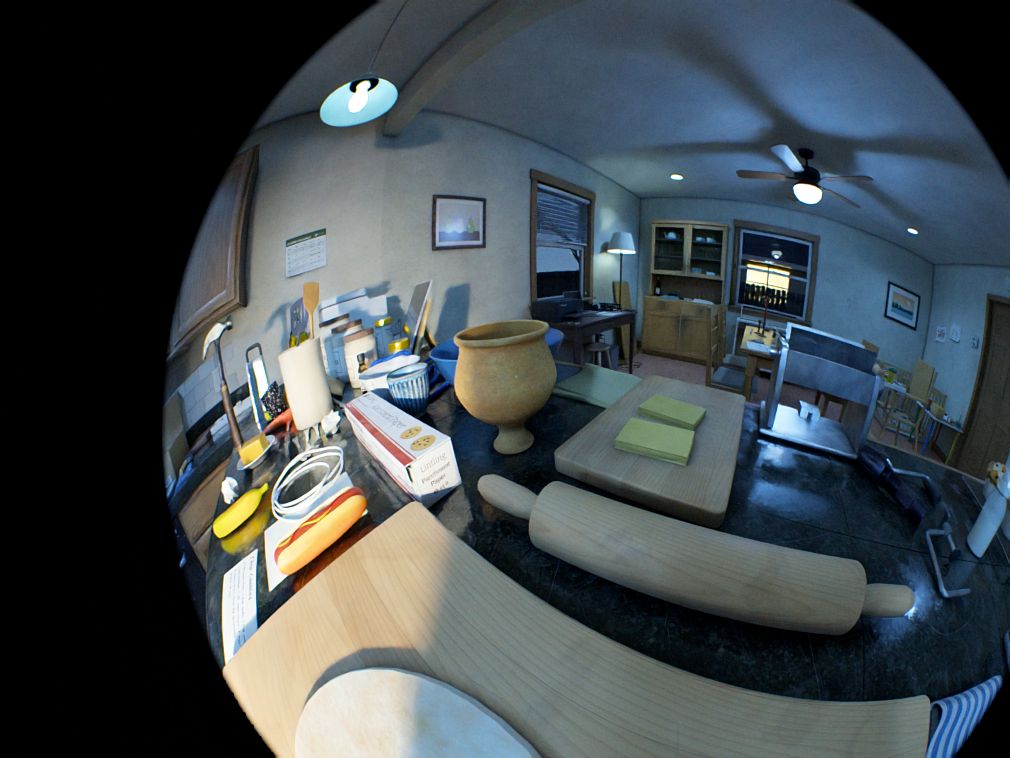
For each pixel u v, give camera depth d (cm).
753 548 16.7
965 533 16.2
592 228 301.4
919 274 211.1
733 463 31.2
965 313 130.5
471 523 24.9
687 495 26.6
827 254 292.1
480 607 15.6
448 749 6.7
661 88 106.1
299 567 13.2
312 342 35.2
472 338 32.9
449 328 180.6
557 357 310.3
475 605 15.7
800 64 44.5
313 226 64.8
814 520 25.5
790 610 13.8
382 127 69.8
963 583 10.7
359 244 98.4
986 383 103.3
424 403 42.8
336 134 44.3
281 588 10.6
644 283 448.4
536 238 234.5
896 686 7.7
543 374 31.1
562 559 20.6
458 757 6.5
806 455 36.7
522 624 15.1
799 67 47.2
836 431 40.9
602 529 18.9
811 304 333.1
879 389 31.2
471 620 14.7
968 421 137.5
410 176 108.1
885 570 17.7
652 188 335.0
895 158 69.3
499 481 24.4
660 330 421.6
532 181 200.1
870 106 42.0
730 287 386.8
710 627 17.1
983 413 110.2
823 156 128.1
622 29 52.7
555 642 14.3
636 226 402.3
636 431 34.7
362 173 77.4
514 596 16.8
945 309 177.0
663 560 17.1
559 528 19.7
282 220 42.7
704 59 69.2
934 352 217.5
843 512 25.9
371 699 7.1
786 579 14.6
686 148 195.4
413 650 11.6
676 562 16.9
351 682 7.3
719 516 24.9
